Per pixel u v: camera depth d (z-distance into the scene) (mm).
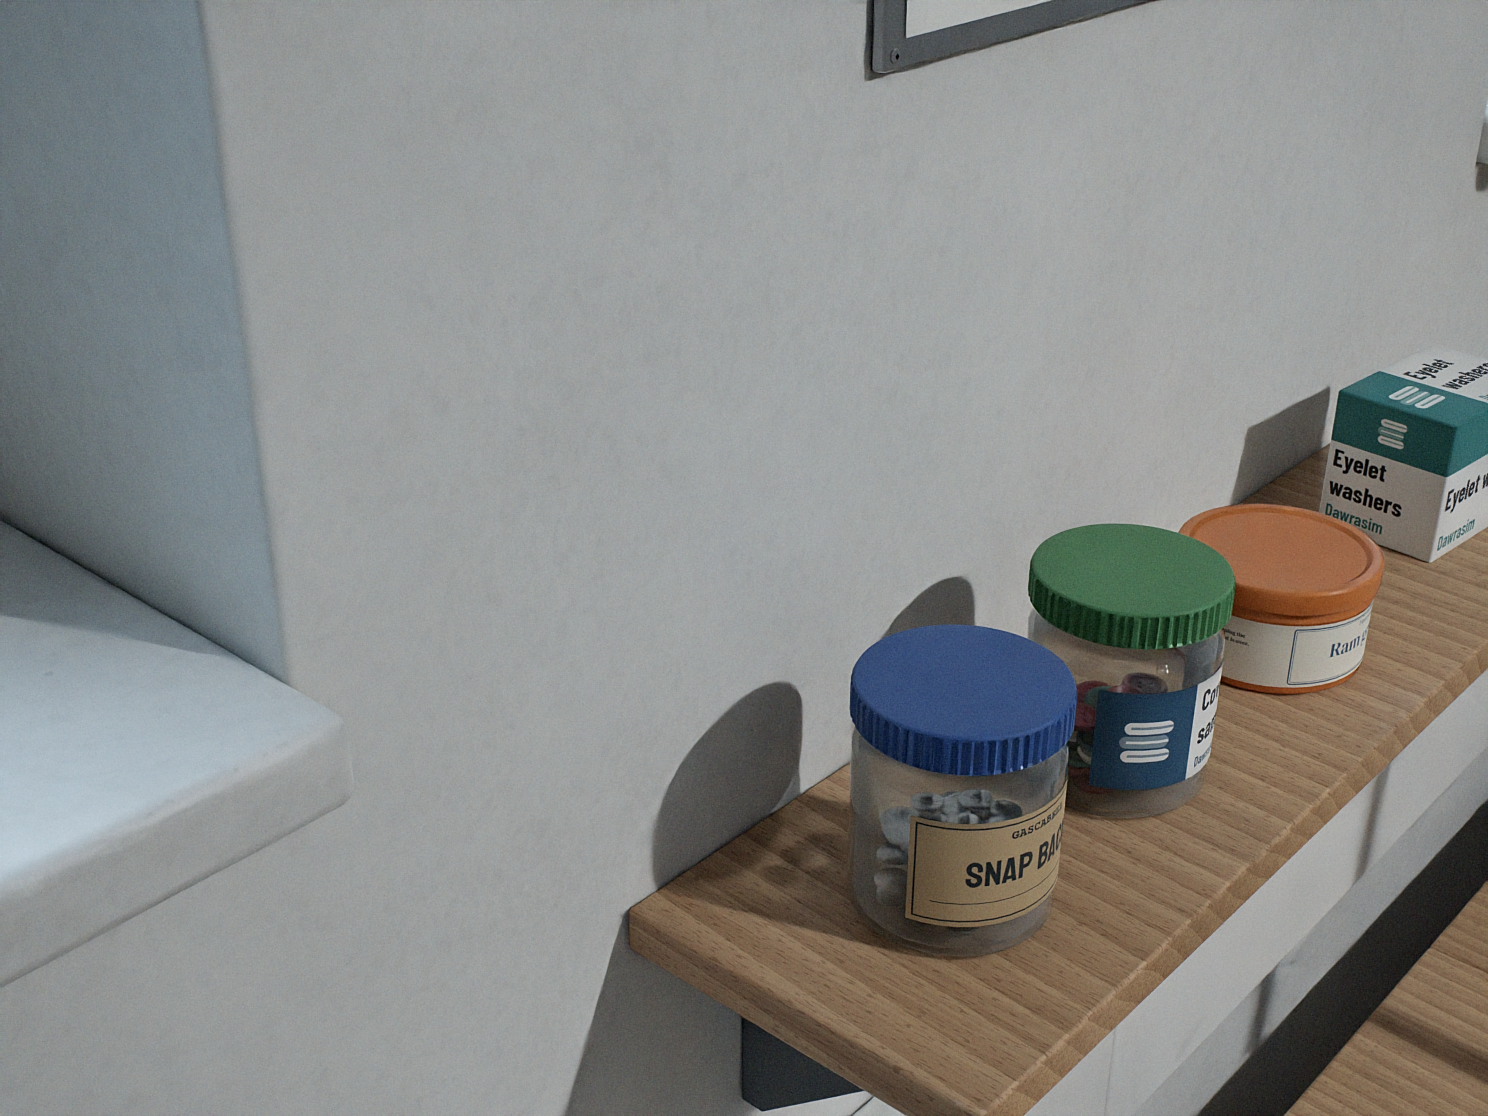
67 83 460
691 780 644
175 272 457
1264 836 673
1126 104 724
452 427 506
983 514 739
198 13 412
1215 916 646
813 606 667
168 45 424
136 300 474
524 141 494
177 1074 504
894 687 596
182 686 482
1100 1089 900
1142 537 692
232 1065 518
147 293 469
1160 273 789
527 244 506
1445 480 845
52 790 440
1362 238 942
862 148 606
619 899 633
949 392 692
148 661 493
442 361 496
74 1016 471
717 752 650
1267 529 790
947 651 617
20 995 456
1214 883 649
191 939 492
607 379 547
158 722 466
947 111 635
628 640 593
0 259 518
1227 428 889
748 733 661
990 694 593
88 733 462
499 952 593
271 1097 534
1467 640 801
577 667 578
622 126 520
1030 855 598
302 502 475
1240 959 999
